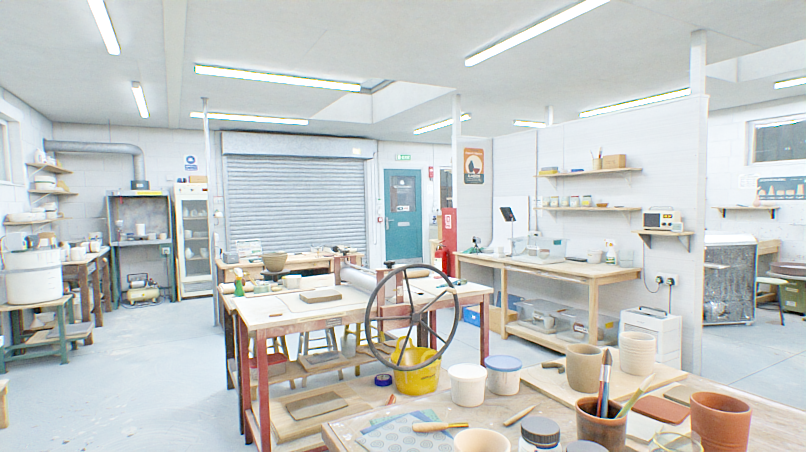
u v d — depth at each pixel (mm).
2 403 2677
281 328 1936
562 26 2958
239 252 4754
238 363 2525
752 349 3787
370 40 3142
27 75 3795
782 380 3147
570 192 4094
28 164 4660
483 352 2522
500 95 4888
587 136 3896
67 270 4184
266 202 7188
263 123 6284
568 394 1007
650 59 3712
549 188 4319
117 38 3006
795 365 3416
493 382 1043
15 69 3626
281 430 2088
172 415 2813
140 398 3072
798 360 3516
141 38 3015
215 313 4872
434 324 3032
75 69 3659
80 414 2853
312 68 3767
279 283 3208
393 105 5861
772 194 5466
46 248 4002
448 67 3819
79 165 5983
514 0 2556
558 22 2733
